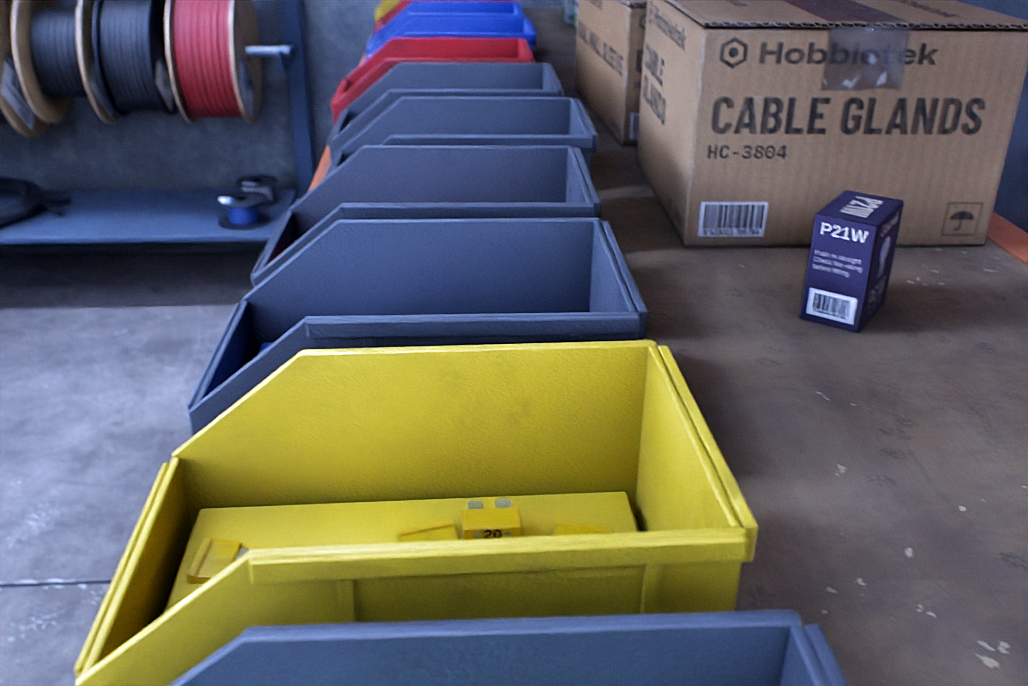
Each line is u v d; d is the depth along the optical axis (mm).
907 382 458
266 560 222
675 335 501
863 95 576
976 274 582
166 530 307
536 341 348
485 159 549
